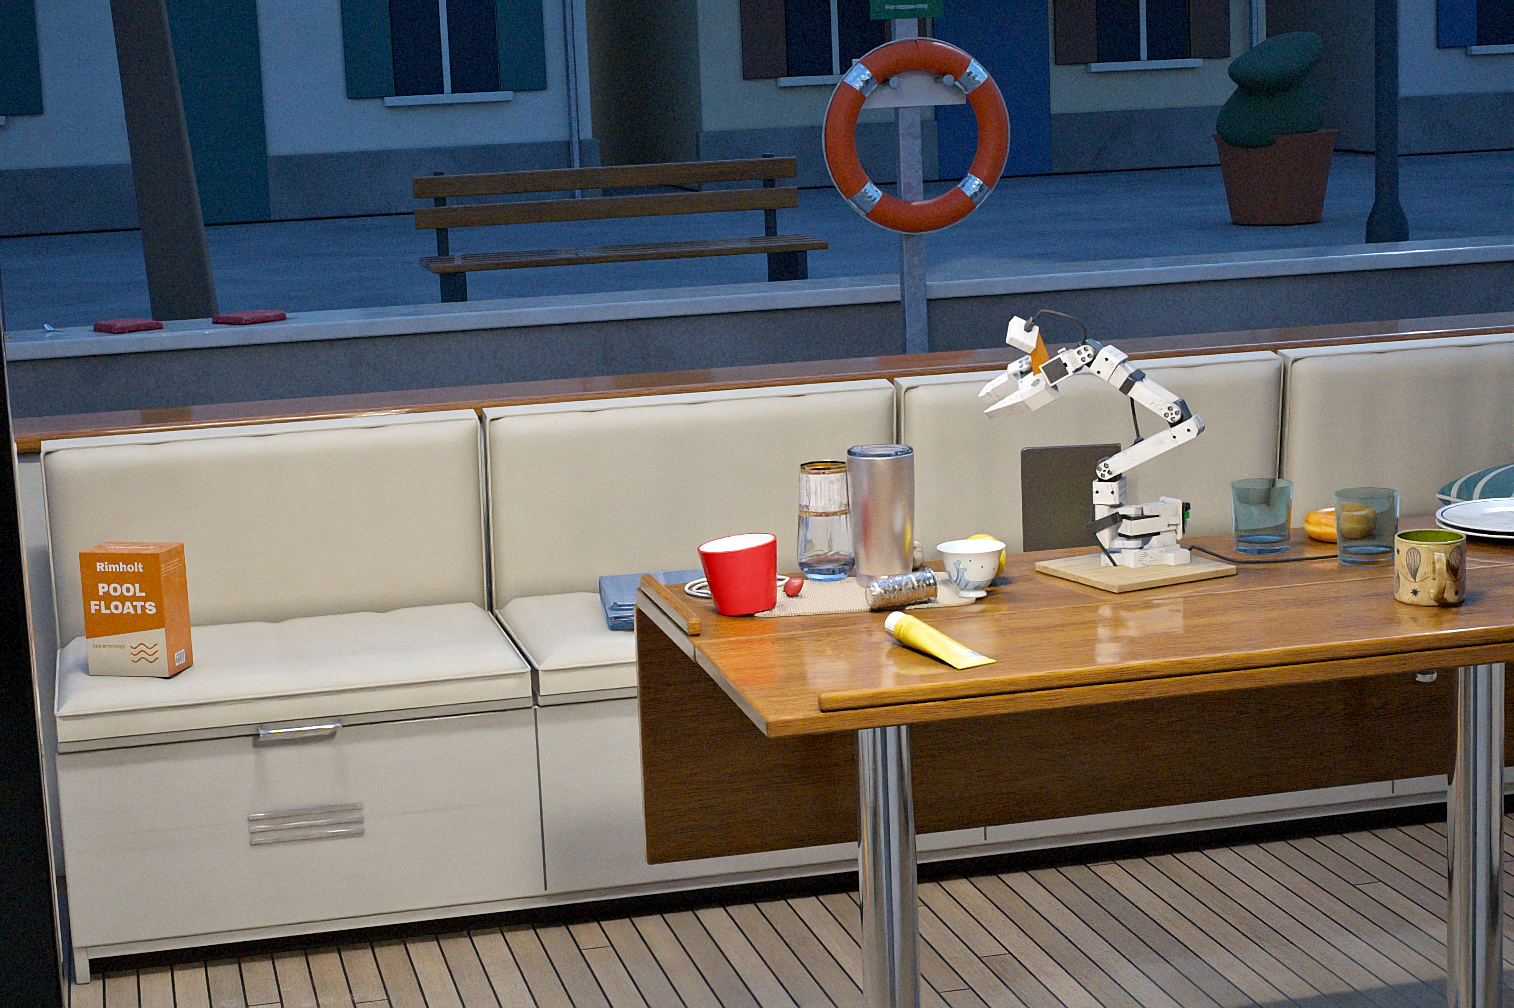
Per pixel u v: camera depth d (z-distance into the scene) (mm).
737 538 3450
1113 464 3508
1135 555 3520
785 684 3049
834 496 3528
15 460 1055
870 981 3557
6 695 1065
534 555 4812
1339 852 4704
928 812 3770
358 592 4754
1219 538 3759
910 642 3167
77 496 4583
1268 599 3364
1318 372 5083
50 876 1081
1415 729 3928
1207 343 5296
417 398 4977
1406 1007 3964
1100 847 4735
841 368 5149
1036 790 3802
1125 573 3492
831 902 4554
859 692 2933
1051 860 4716
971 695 2963
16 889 1077
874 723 2941
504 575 4822
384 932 4453
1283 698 3867
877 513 3477
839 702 2927
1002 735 3774
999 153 9421
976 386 4940
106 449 4592
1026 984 4128
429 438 4705
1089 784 3820
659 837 3682
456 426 4723
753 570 3366
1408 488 5201
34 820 1075
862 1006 4065
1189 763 3851
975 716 2968
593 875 4470
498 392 5013
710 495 4862
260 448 4644
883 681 3046
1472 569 3492
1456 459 5209
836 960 4270
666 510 4848
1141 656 3112
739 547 3450
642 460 4809
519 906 4455
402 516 4732
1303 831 4824
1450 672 3710
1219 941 4281
